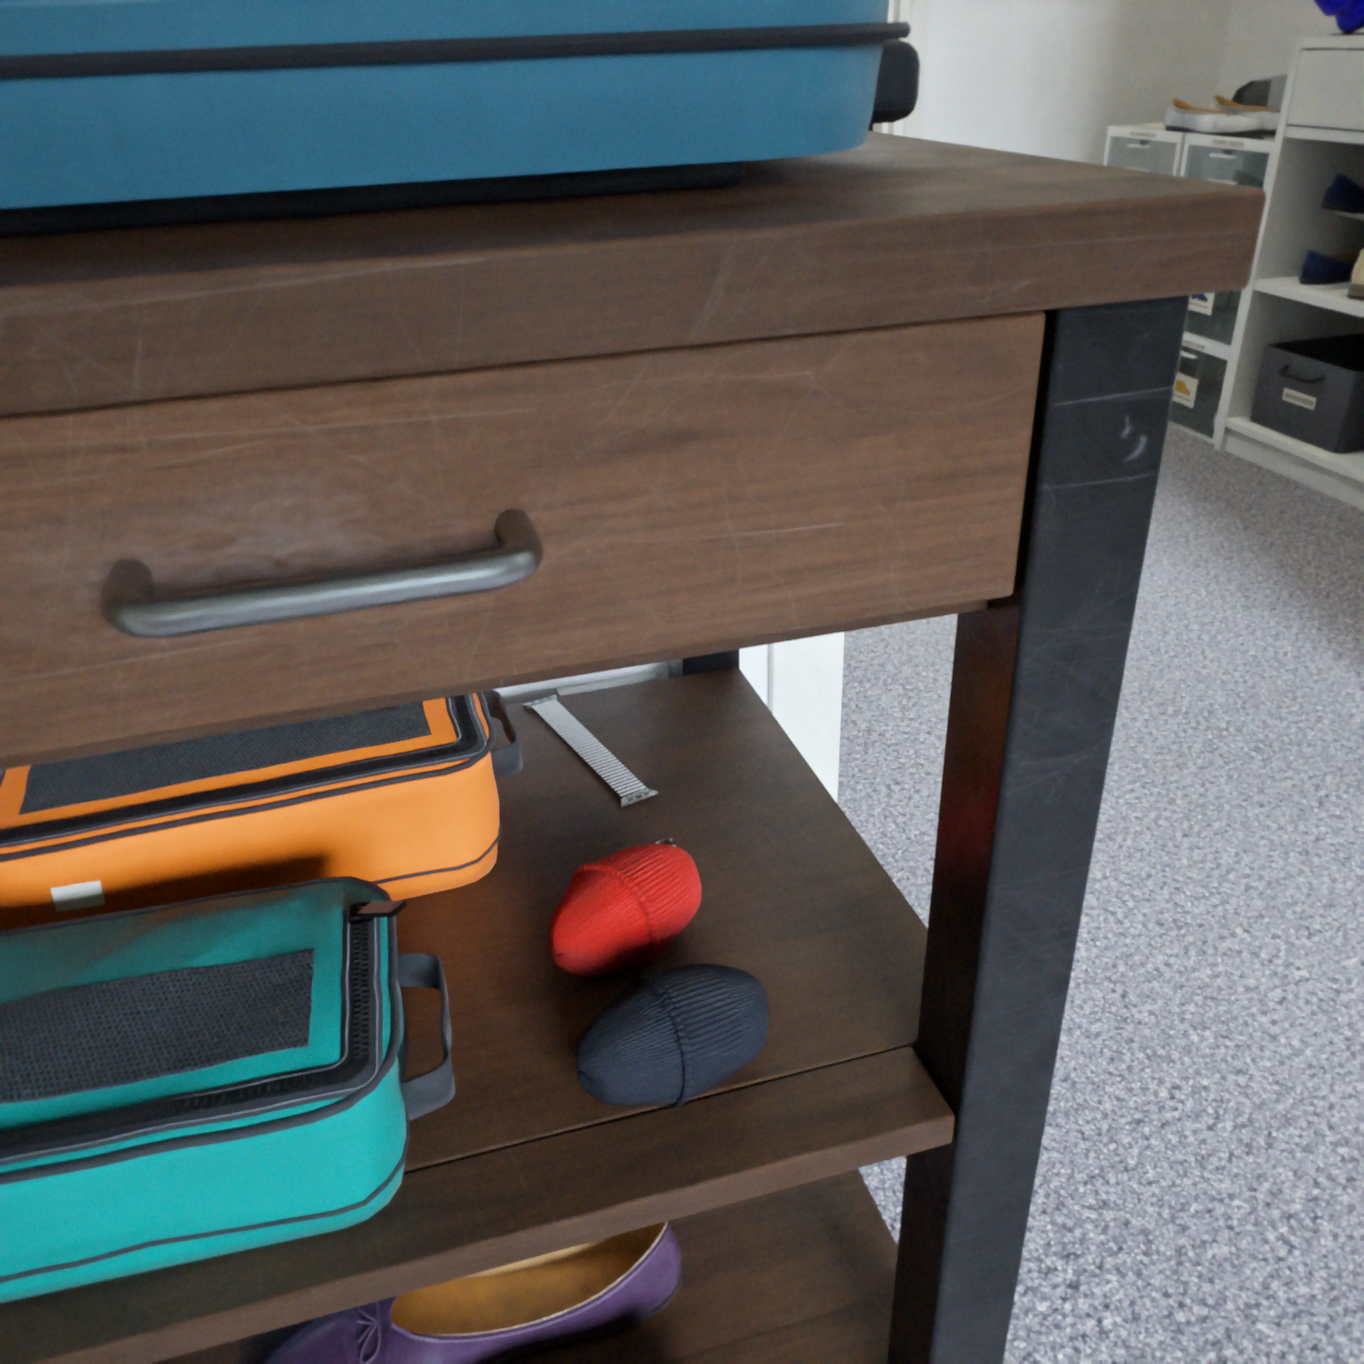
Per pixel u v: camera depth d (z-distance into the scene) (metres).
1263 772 1.378
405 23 0.283
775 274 0.300
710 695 0.835
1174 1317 0.806
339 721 0.652
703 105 0.312
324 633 0.326
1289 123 2.086
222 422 0.293
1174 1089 0.977
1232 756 1.410
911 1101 0.515
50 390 0.266
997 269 0.317
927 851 1.268
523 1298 0.707
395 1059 0.480
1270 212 2.168
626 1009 0.510
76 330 0.262
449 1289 0.715
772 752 0.766
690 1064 0.494
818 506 0.351
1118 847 1.263
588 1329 0.684
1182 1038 1.025
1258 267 2.215
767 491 0.344
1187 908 1.173
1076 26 2.577
